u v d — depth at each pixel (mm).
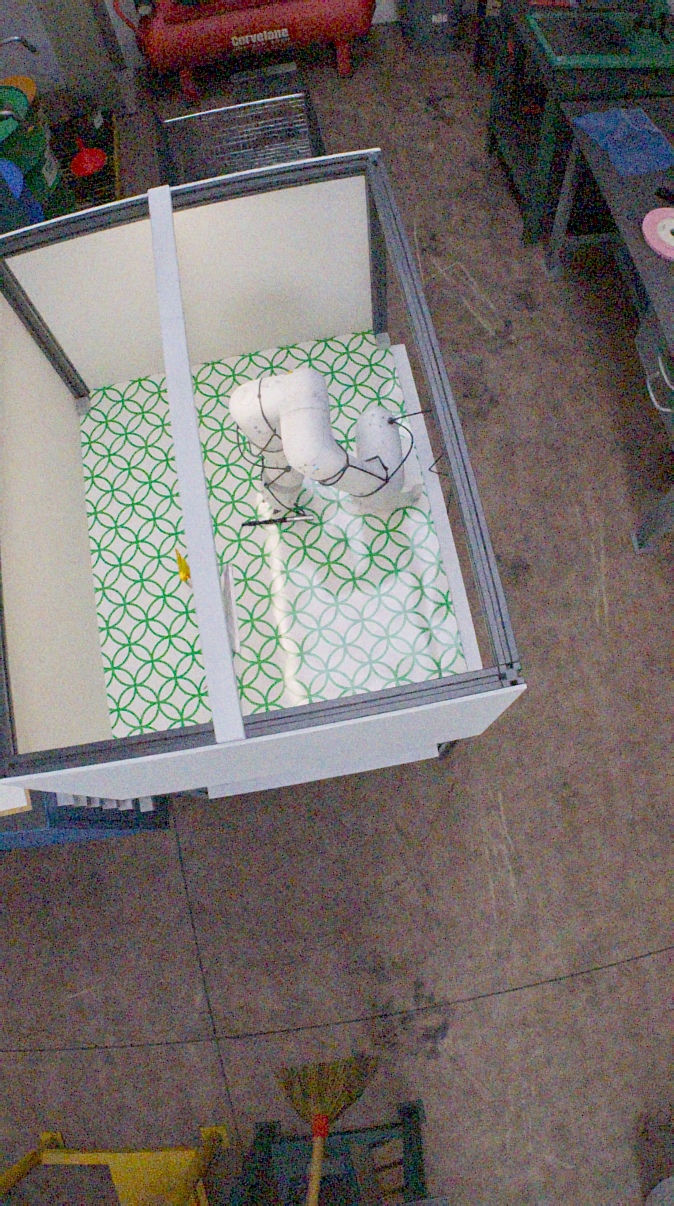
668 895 2341
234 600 1730
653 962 2292
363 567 1736
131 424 1850
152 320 1676
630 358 2788
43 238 1313
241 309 1707
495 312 2858
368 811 2466
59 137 3104
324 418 1352
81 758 1086
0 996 2367
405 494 1705
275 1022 2318
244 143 3135
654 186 2045
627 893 2353
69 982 2373
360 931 2377
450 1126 2201
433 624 1698
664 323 1931
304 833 2460
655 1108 2165
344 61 3120
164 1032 2323
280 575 1742
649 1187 2089
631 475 2679
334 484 1420
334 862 2433
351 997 2327
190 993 2352
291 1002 2332
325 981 2344
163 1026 2328
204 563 1125
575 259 2903
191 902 2424
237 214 1414
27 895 2449
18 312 1493
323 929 2384
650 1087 2186
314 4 2817
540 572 2616
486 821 2438
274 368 1863
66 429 1744
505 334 2833
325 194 1405
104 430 1851
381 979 2336
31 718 1269
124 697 1697
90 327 1648
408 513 1759
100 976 2375
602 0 1965
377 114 3141
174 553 1767
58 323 1607
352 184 1390
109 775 1178
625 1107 2175
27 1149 2225
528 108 3103
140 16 2837
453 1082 2239
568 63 2154
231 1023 2323
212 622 1104
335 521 1764
